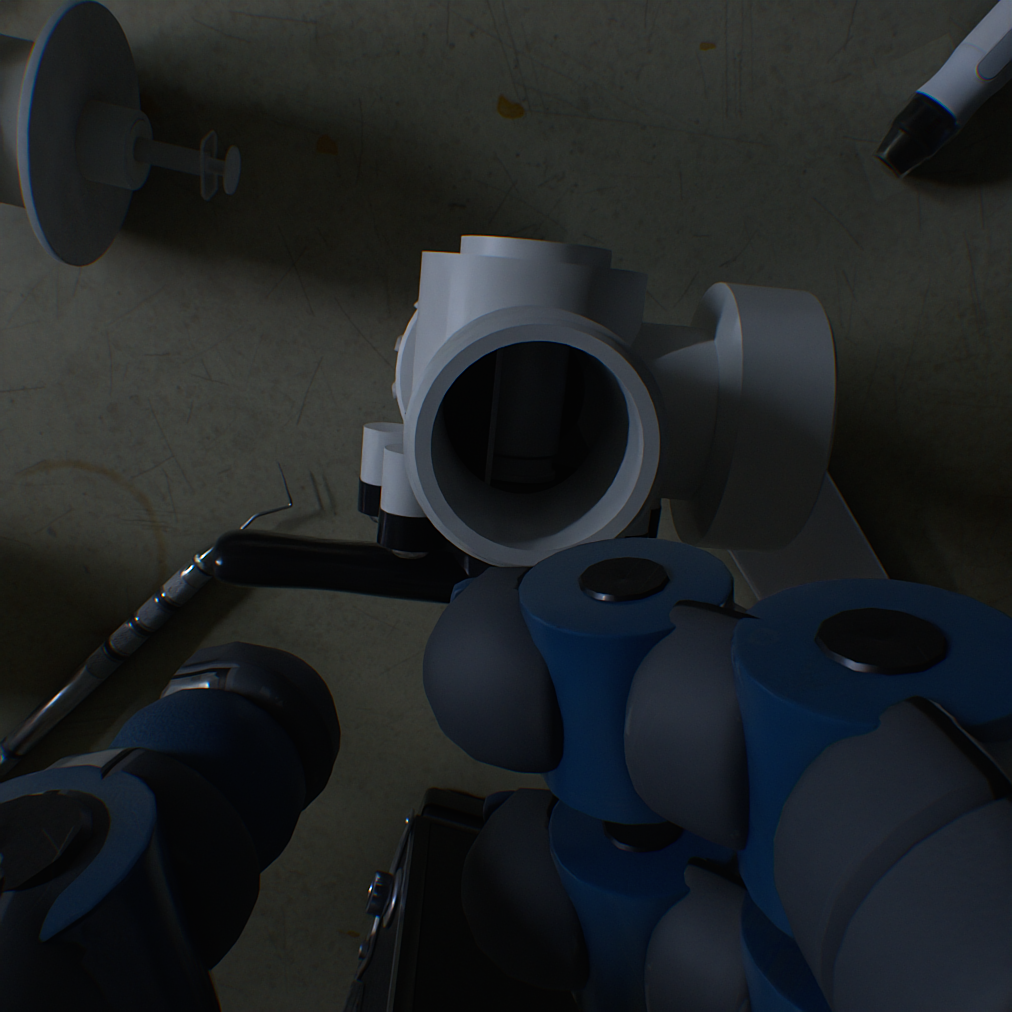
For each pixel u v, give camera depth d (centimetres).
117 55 24.6
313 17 26.7
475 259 16.9
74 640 31.1
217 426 29.5
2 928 7.0
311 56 26.9
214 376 29.1
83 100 23.2
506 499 17.2
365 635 31.3
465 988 22.9
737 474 17.2
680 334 18.6
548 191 27.9
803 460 17.0
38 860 7.7
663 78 27.2
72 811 8.3
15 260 28.2
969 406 29.8
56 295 28.4
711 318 19.0
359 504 19.7
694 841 9.6
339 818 32.9
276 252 28.2
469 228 28.2
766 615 7.7
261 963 34.3
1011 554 31.0
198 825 8.9
